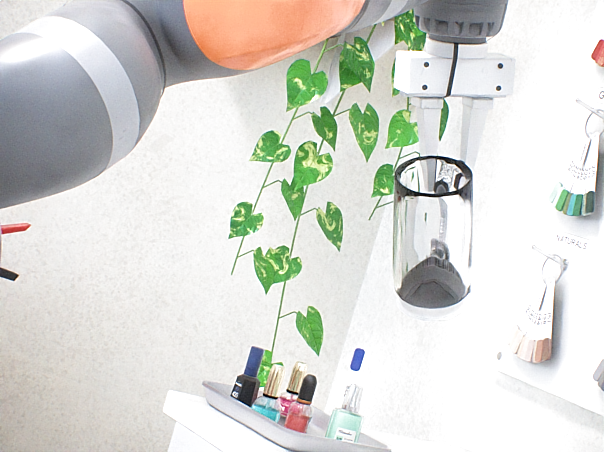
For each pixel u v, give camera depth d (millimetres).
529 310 2241
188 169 2471
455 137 2533
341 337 2655
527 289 2279
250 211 2205
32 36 1339
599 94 2243
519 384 2277
